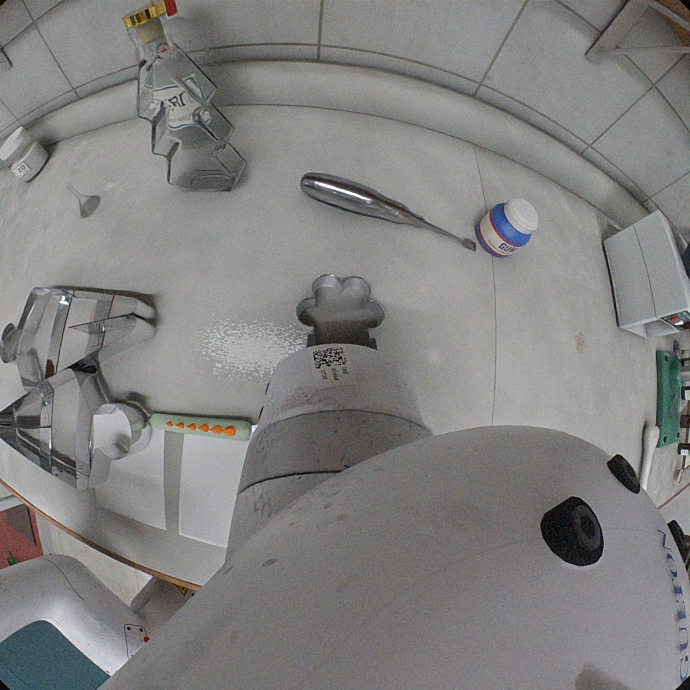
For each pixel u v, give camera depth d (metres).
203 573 0.177
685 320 0.177
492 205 0.275
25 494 0.152
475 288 0.251
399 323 0.236
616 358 0.266
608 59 0.091
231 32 0.161
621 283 0.265
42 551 0.676
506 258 0.263
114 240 0.219
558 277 0.271
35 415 0.175
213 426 0.194
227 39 0.170
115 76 0.172
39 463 0.146
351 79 0.229
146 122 0.251
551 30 0.100
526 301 0.257
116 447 0.180
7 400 0.169
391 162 0.268
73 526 0.161
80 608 0.084
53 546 0.711
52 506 0.159
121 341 0.183
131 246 0.221
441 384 0.231
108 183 0.230
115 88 0.185
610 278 0.290
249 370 0.215
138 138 0.245
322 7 0.140
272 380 0.123
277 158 0.254
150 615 0.139
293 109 0.272
